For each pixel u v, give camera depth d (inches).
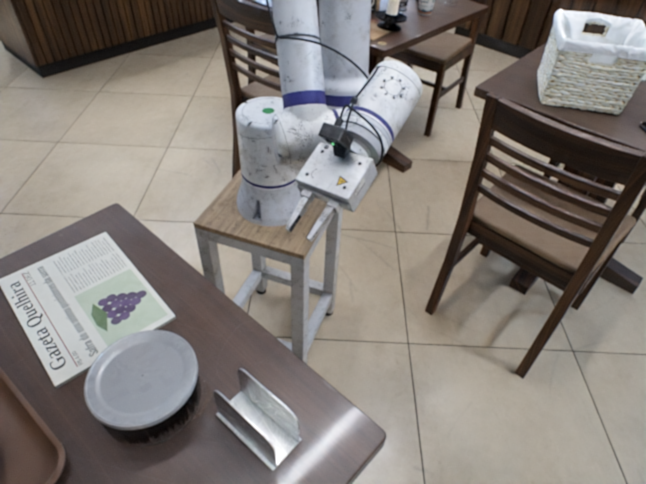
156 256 37.81
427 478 54.52
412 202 91.22
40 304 33.64
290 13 34.71
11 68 126.62
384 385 62.88
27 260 37.01
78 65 127.99
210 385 29.87
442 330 69.66
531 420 60.05
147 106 114.45
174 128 107.62
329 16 40.83
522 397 62.31
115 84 122.09
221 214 50.79
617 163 42.16
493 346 67.95
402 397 61.73
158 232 82.64
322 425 28.25
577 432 59.12
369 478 54.30
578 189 71.21
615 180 43.37
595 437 58.74
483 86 62.09
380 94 31.89
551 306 73.69
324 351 66.35
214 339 32.36
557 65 55.40
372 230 85.02
